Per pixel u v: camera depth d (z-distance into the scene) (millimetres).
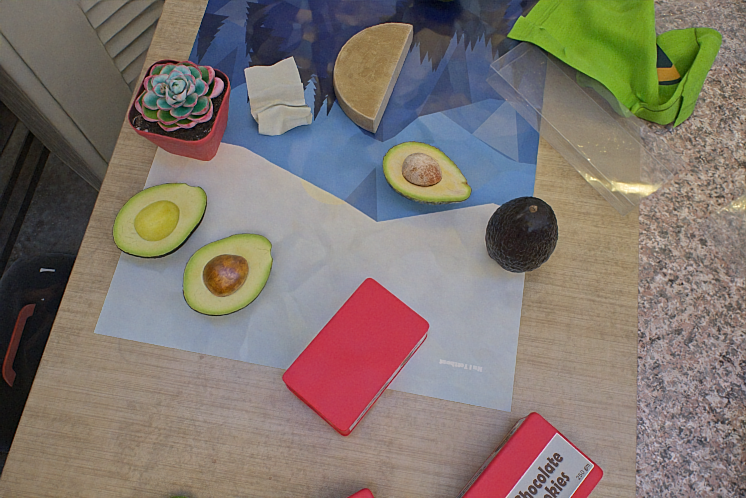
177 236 624
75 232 1465
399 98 718
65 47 875
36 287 1309
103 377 607
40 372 608
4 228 1463
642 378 608
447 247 655
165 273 644
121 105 1040
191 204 637
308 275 643
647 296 637
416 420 594
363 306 582
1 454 1292
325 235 659
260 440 587
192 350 616
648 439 588
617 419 595
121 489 571
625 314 631
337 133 702
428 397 601
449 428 592
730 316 630
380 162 689
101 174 1111
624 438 589
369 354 566
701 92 723
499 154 694
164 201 638
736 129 706
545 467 534
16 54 821
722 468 579
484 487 528
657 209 671
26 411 595
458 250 654
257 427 591
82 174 1348
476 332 623
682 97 682
